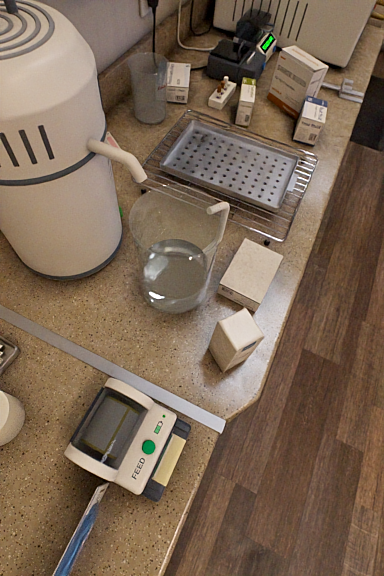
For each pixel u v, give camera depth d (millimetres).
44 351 557
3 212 458
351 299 1713
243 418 1386
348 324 1640
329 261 1822
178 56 1050
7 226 491
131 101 914
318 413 1418
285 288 654
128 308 607
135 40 895
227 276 611
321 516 1234
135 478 424
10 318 579
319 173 828
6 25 349
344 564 1168
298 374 1496
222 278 608
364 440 1378
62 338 569
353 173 2197
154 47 946
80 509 454
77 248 547
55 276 603
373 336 1618
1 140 349
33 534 436
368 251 1878
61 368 545
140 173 421
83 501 458
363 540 1207
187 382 550
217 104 915
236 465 1297
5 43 333
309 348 1562
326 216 1986
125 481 421
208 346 574
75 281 626
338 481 1296
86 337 575
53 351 558
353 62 1119
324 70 840
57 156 393
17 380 531
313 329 1612
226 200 757
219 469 1286
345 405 1444
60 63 342
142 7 849
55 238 508
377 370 1533
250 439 1348
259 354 583
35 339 566
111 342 574
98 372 547
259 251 644
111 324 590
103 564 427
